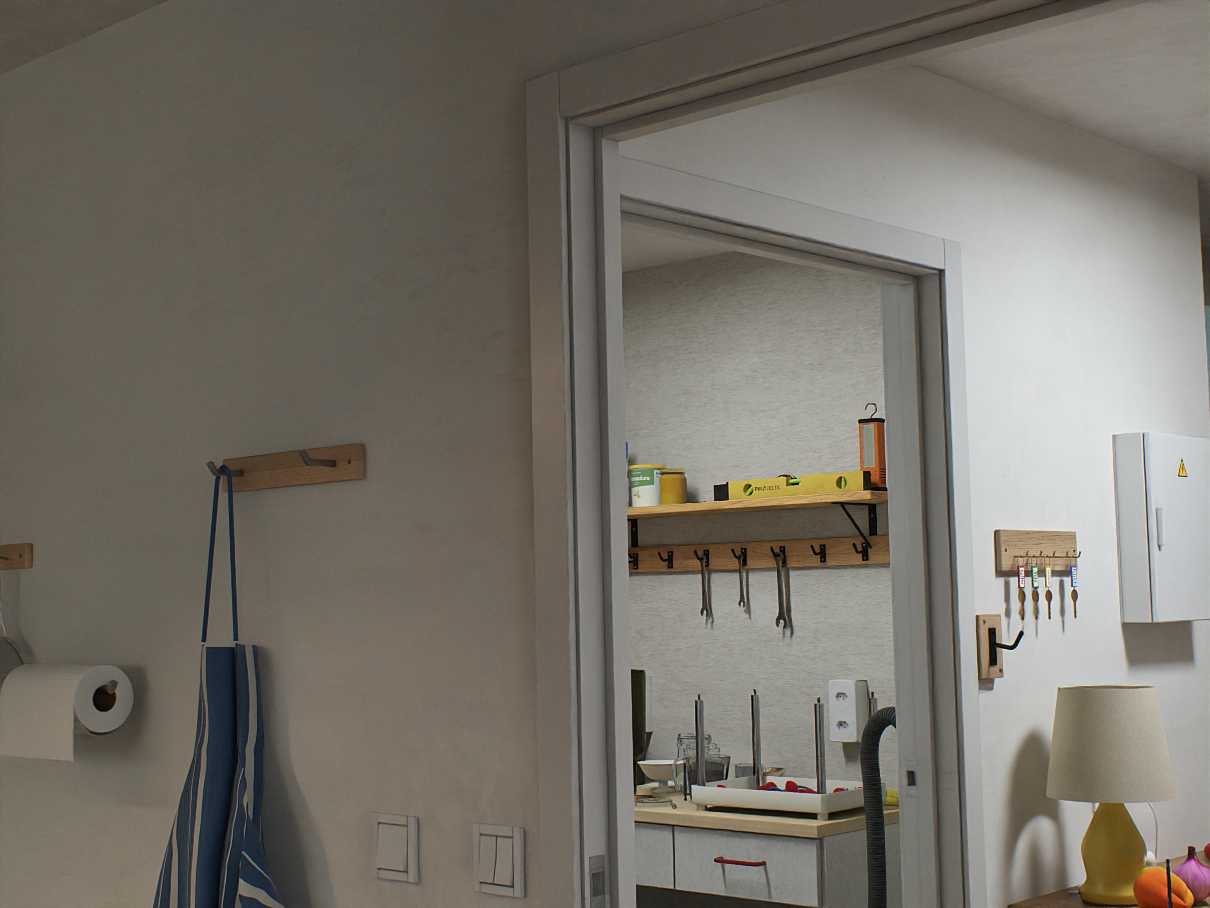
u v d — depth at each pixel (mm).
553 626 2118
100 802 2818
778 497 4515
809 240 2939
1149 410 3836
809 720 4657
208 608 2546
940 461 3208
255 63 2624
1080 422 3597
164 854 2686
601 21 2131
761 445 4814
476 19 2288
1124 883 3196
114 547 2826
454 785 2244
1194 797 3855
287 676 2496
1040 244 3529
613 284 2176
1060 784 3218
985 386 3327
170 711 2694
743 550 4812
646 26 2079
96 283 2904
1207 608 3780
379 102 2417
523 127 2217
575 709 2097
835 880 3993
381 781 2343
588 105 2121
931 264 3193
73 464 2926
